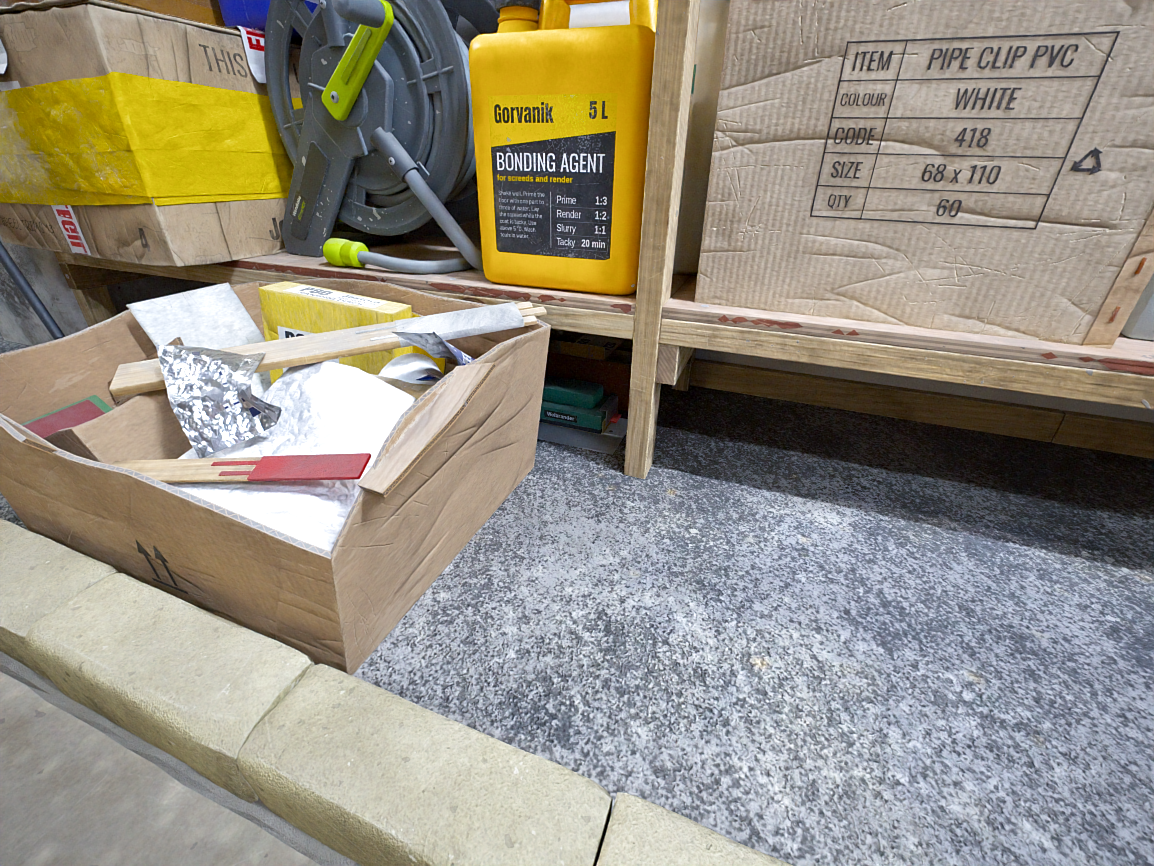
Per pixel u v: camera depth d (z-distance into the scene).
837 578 0.464
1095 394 0.405
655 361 0.533
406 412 0.329
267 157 0.698
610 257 0.519
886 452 0.668
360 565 0.331
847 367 0.466
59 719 0.363
